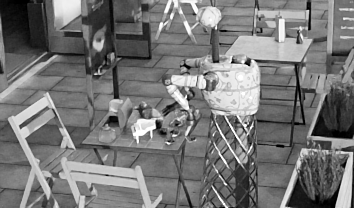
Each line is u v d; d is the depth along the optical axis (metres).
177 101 5.181
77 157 5.885
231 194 5.725
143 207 5.060
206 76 5.116
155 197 5.311
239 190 5.487
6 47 9.832
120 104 5.565
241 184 5.401
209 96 5.254
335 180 4.857
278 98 7.698
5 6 11.495
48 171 5.701
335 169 4.757
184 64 5.592
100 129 5.558
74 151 5.998
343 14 8.390
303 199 4.991
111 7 7.506
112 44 7.620
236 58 5.225
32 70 9.063
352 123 5.986
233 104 5.224
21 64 9.247
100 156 5.887
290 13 7.719
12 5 11.531
